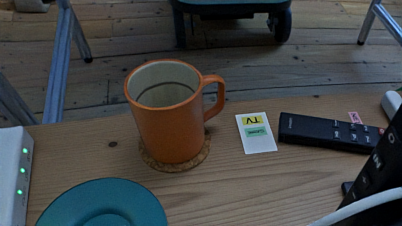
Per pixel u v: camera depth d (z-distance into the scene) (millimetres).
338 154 427
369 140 420
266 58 1305
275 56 1322
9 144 322
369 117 474
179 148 349
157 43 1263
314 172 405
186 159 373
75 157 364
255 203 370
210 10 1083
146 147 357
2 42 1140
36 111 997
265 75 1246
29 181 333
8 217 283
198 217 350
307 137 410
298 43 1399
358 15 1633
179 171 373
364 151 428
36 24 1223
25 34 1183
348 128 428
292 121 418
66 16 941
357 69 1364
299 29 1464
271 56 1318
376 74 1369
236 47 1316
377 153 191
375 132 433
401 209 247
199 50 1273
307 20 1519
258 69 1260
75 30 1037
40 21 1238
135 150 382
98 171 359
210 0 1048
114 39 1242
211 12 1089
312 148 425
